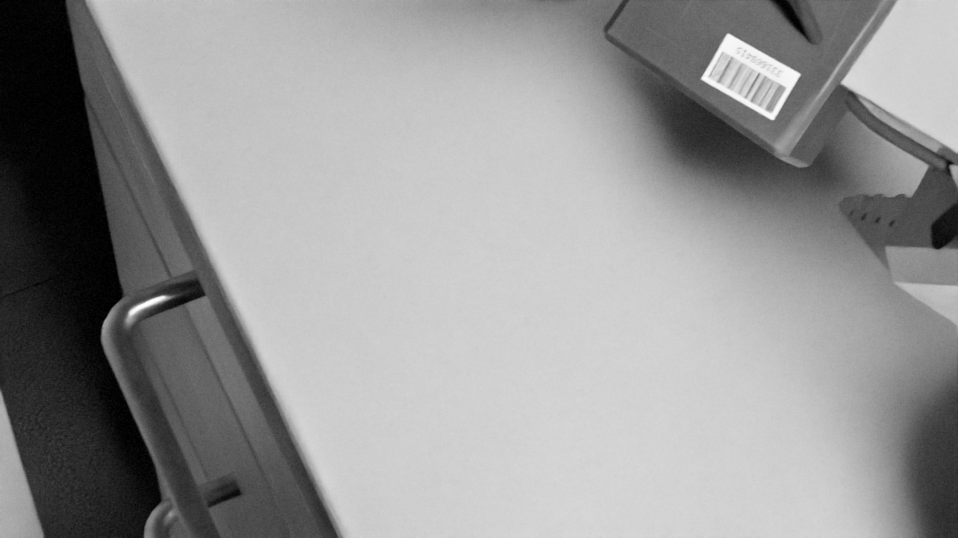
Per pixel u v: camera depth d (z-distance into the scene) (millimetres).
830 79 476
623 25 488
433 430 685
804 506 676
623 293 710
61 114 1639
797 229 724
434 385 693
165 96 743
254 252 714
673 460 682
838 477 681
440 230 720
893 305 711
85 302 1563
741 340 703
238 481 967
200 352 933
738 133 741
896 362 701
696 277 714
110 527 1481
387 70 750
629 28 488
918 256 539
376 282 710
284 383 692
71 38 1672
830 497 677
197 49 752
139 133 747
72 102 1644
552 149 736
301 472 688
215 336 878
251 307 705
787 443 686
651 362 698
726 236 722
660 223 723
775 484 679
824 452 685
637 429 687
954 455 685
